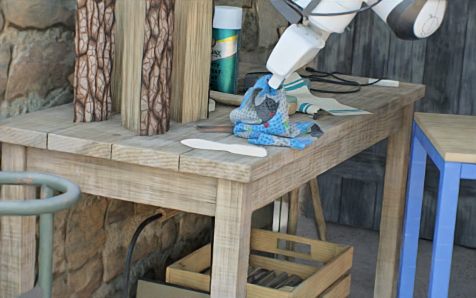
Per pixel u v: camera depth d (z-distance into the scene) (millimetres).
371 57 4190
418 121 2201
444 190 1906
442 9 1864
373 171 4237
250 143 1906
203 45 2054
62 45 2190
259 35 3060
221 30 2283
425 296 3621
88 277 2392
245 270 1835
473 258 4059
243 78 2613
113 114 2087
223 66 2296
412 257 2295
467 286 3745
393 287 2758
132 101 1927
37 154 1935
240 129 1949
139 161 1819
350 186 4308
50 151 1923
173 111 2062
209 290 2434
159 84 1908
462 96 4075
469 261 4020
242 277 1827
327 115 2211
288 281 2614
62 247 2288
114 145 1834
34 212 1571
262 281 2628
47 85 2164
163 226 2705
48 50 2144
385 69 4176
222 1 2854
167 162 1799
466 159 1894
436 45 4083
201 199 1819
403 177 2697
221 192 1790
